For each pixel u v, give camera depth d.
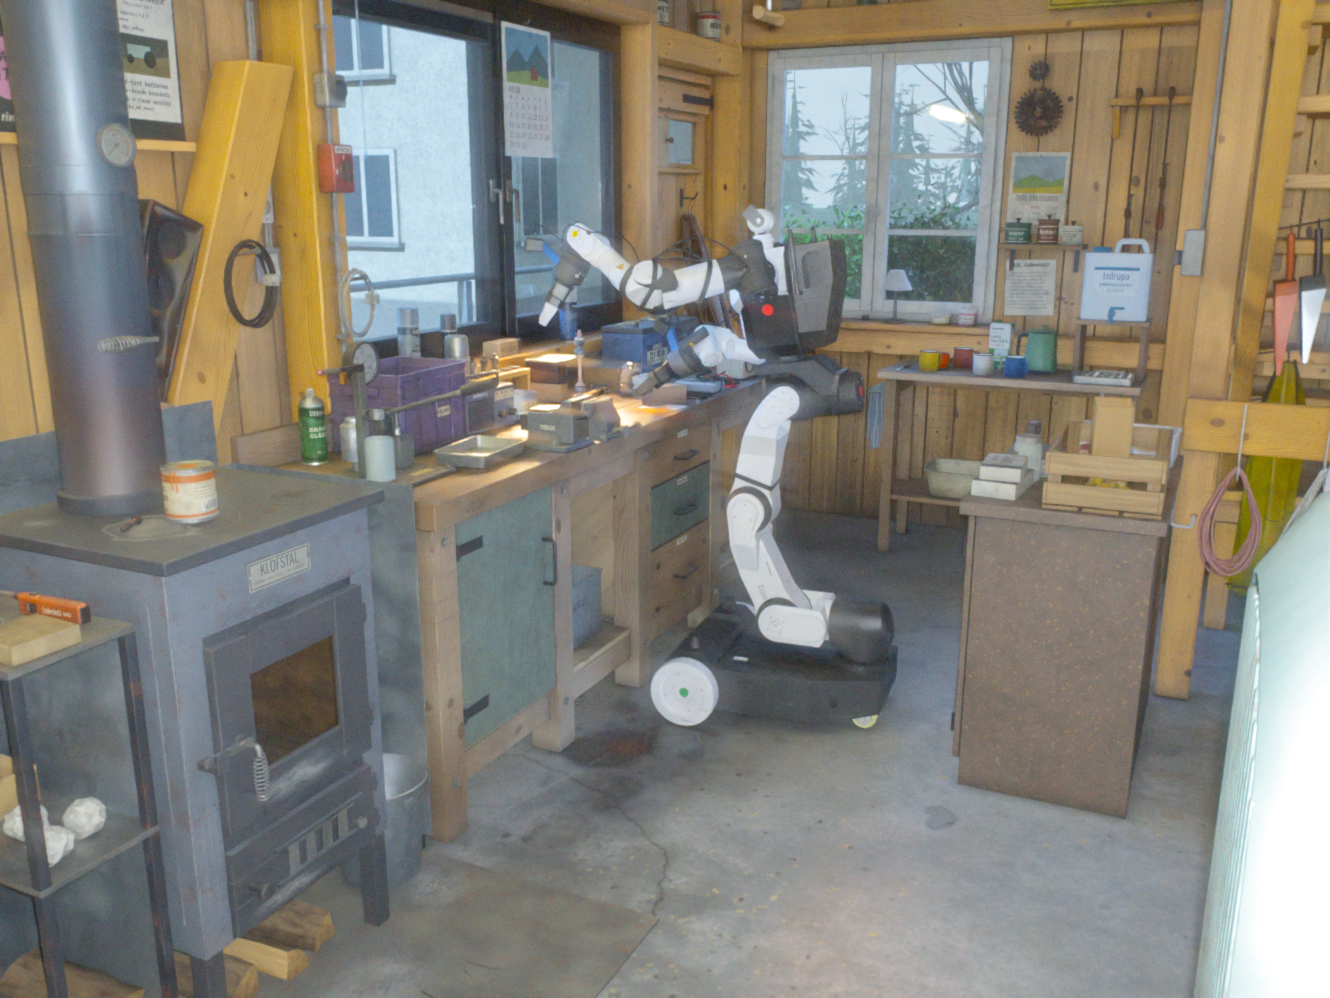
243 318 2.765
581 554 3.794
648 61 4.552
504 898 2.606
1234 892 0.694
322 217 3.022
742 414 4.302
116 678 1.912
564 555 3.193
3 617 1.897
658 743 3.350
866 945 2.447
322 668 2.377
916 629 4.236
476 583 2.826
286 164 3.003
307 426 2.929
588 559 3.786
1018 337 4.994
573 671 3.378
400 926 2.506
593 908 2.569
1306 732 0.628
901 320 5.296
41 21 1.906
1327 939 0.582
